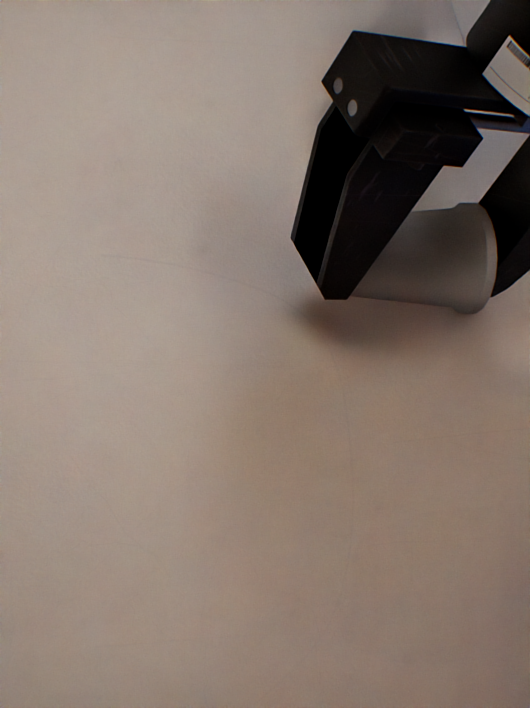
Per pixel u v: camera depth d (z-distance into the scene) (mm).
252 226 524
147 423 516
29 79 486
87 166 497
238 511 534
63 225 496
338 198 477
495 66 432
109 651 520
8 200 488
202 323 520
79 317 502
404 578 565
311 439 542
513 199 509
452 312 560
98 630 517
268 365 532
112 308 507
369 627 561
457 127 430
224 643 538
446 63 431
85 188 498
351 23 530
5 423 496
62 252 497
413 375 556
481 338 567
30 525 503
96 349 506
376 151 427
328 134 447
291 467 540
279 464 538
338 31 529
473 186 558
